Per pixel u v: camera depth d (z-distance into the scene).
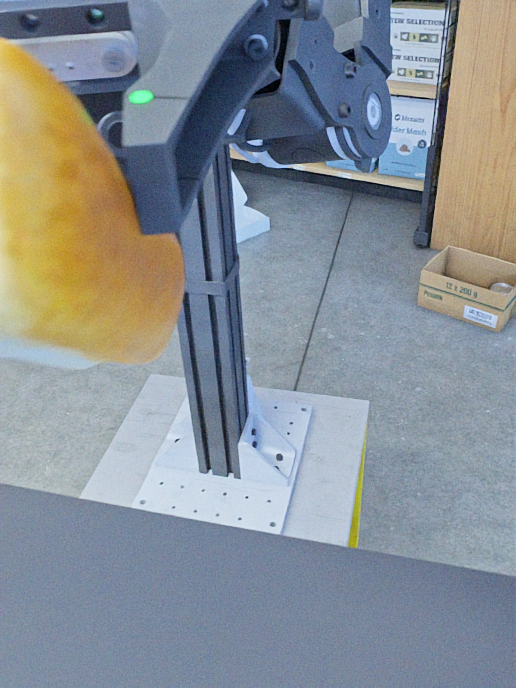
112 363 1.869
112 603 0.427
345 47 0.413
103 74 0.217
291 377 1.779
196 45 0.157
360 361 1.821
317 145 0.415
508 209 2.099
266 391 1.020
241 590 0.430
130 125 0.136
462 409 1.643
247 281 2.203
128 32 0.212
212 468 0.862
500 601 0.414
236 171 3.012
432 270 2.029
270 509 0.819
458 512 1.384
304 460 0.897
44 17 0.191
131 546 0.463
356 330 1.942
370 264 2.256
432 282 1.957
